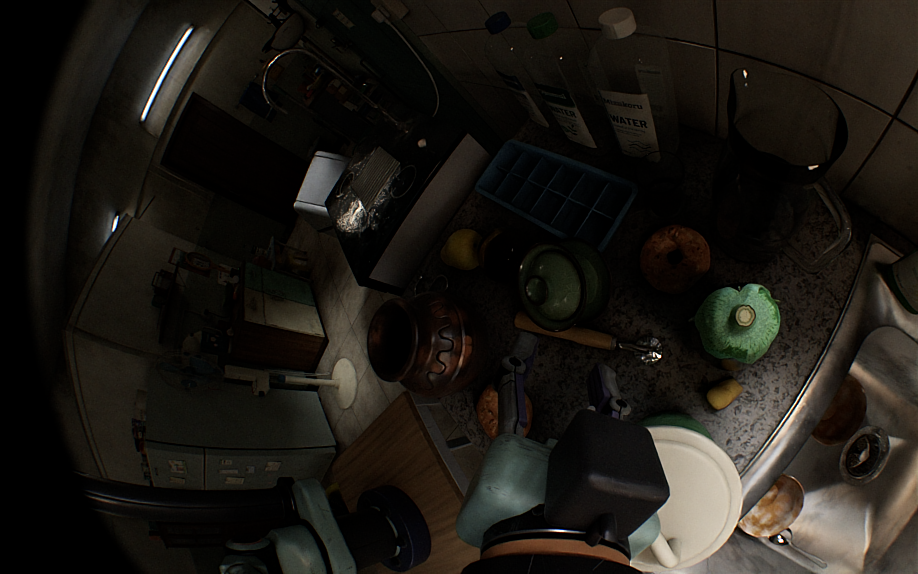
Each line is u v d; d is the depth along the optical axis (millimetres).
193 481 650
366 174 641
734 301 193
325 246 2573
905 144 151
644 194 409
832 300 255
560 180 467
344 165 1374
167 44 1054
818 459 298
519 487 59
